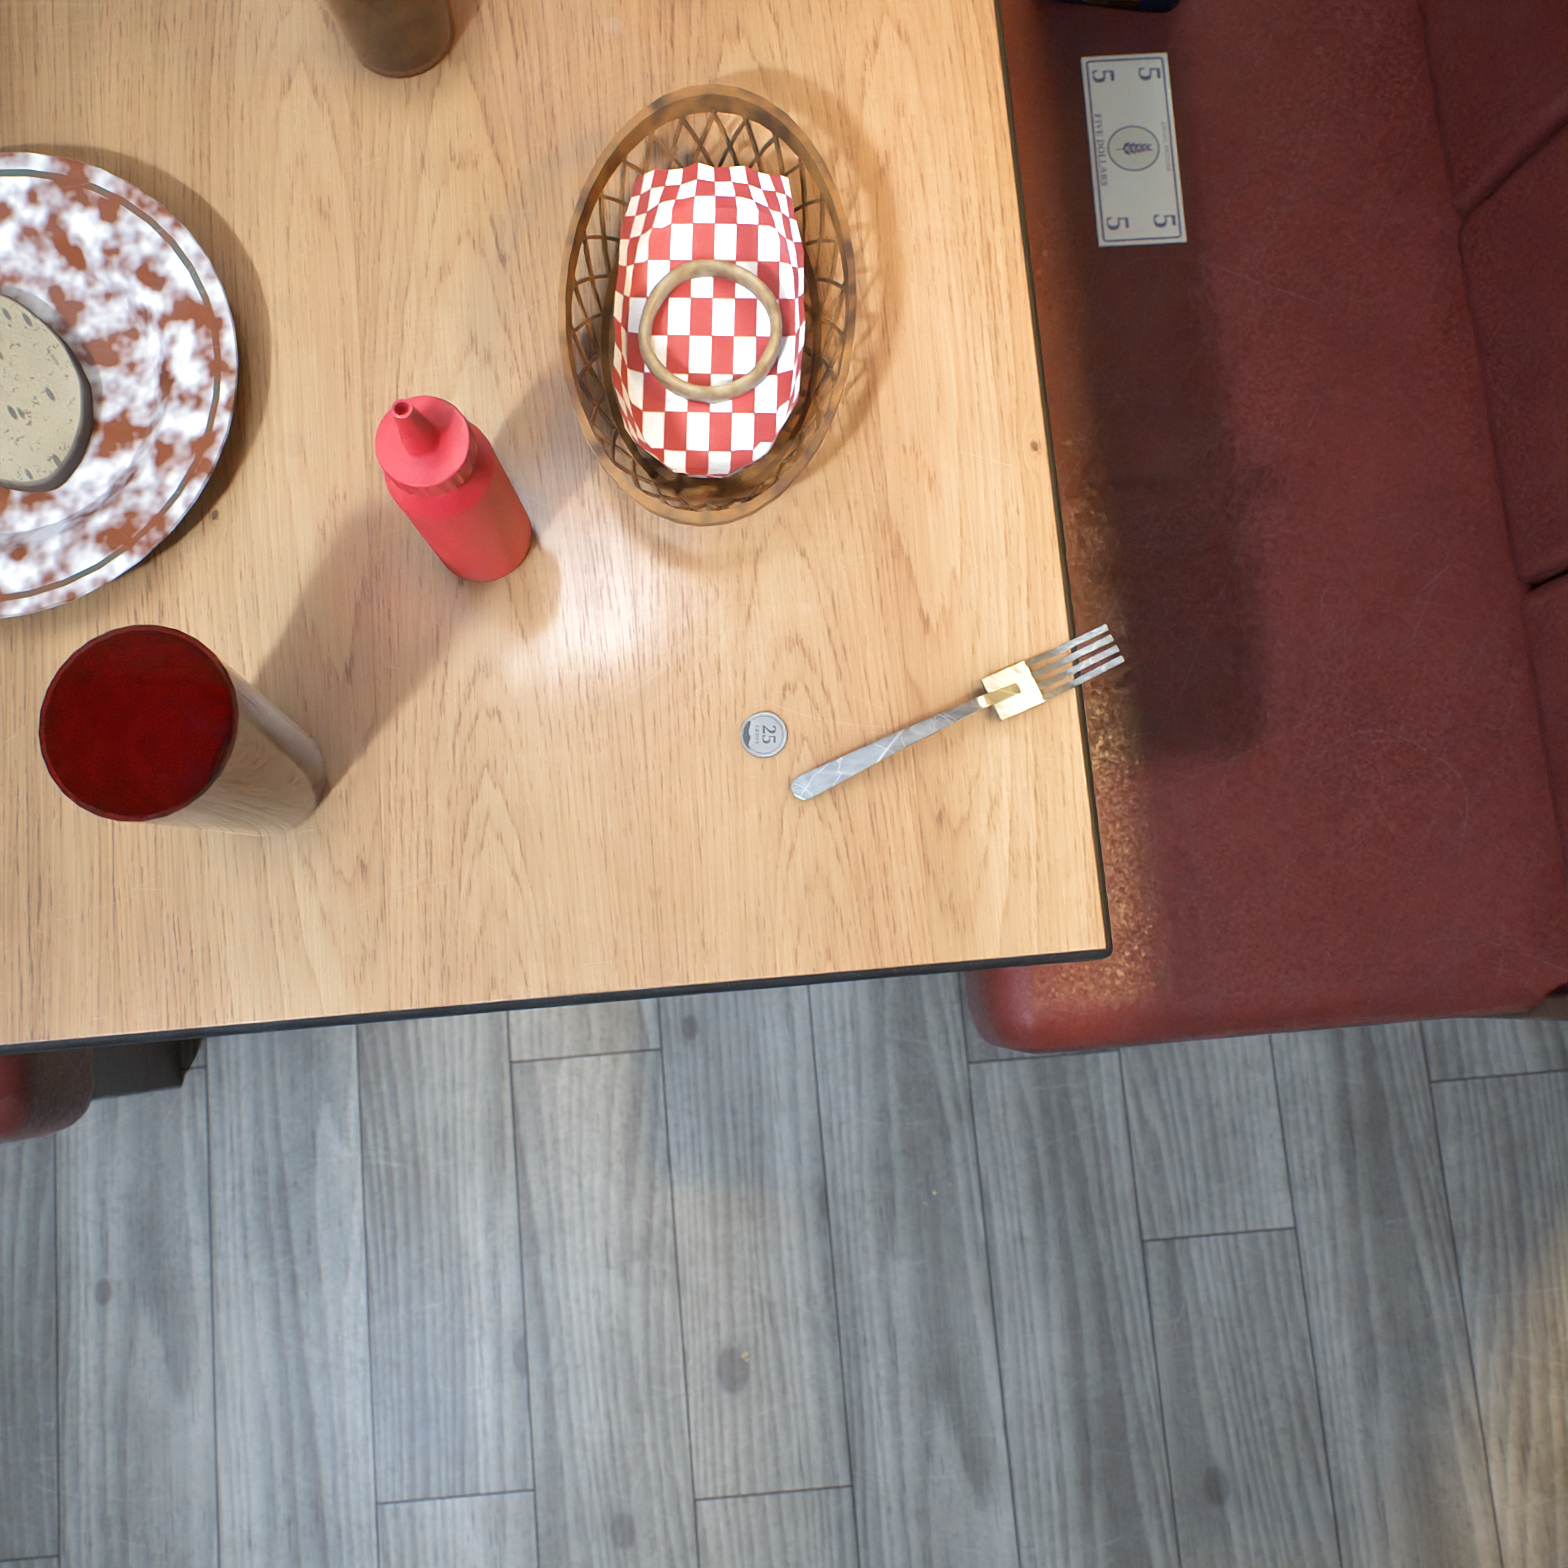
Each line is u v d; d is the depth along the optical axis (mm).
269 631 808
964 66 858
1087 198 1162
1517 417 1072
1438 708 1098
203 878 787
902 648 805
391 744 798
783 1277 1475
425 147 851
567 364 778
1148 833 1085
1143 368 1140
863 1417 1454
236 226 844
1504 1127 1494
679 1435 1452
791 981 780
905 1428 1453
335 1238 1482
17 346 815
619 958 780
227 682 803
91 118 855
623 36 861
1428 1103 1498
